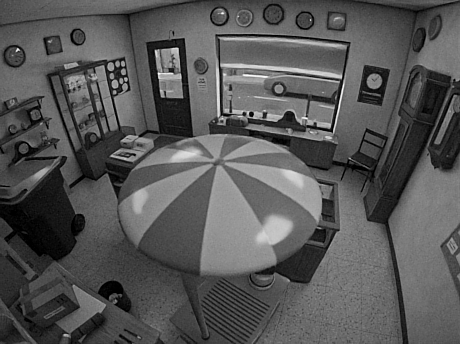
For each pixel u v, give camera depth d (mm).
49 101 2724
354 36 2526
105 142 3577
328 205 1646
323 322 1653
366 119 3111
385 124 3005
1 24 1746
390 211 2409
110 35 3401
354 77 2852
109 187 3439
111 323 974
